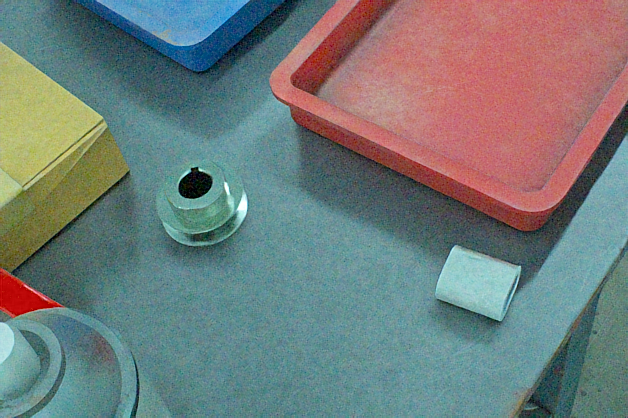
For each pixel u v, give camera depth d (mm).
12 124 524
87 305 507
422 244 502
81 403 278
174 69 604
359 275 496
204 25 574
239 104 579
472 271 466
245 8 583
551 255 488
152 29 578
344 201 526
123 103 592
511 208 469
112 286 512
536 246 493
